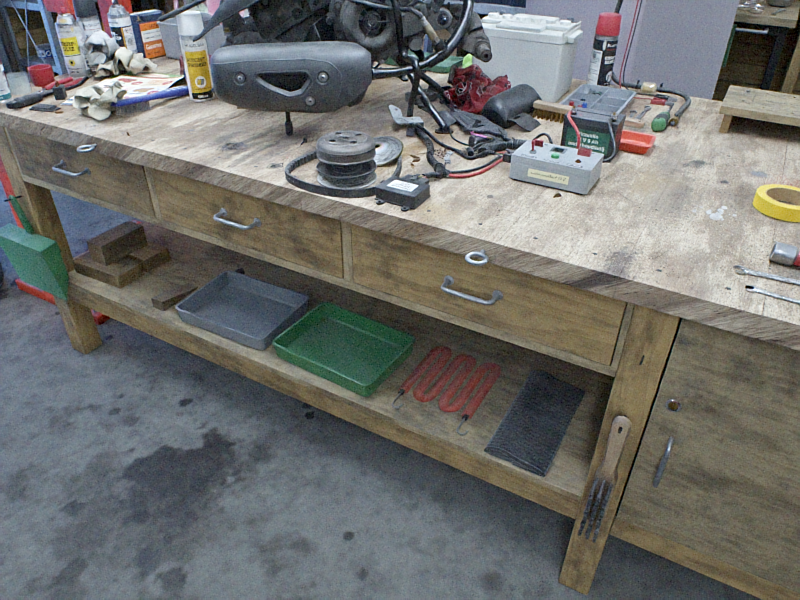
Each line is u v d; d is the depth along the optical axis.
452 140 1.405
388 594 1.416
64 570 1.455
